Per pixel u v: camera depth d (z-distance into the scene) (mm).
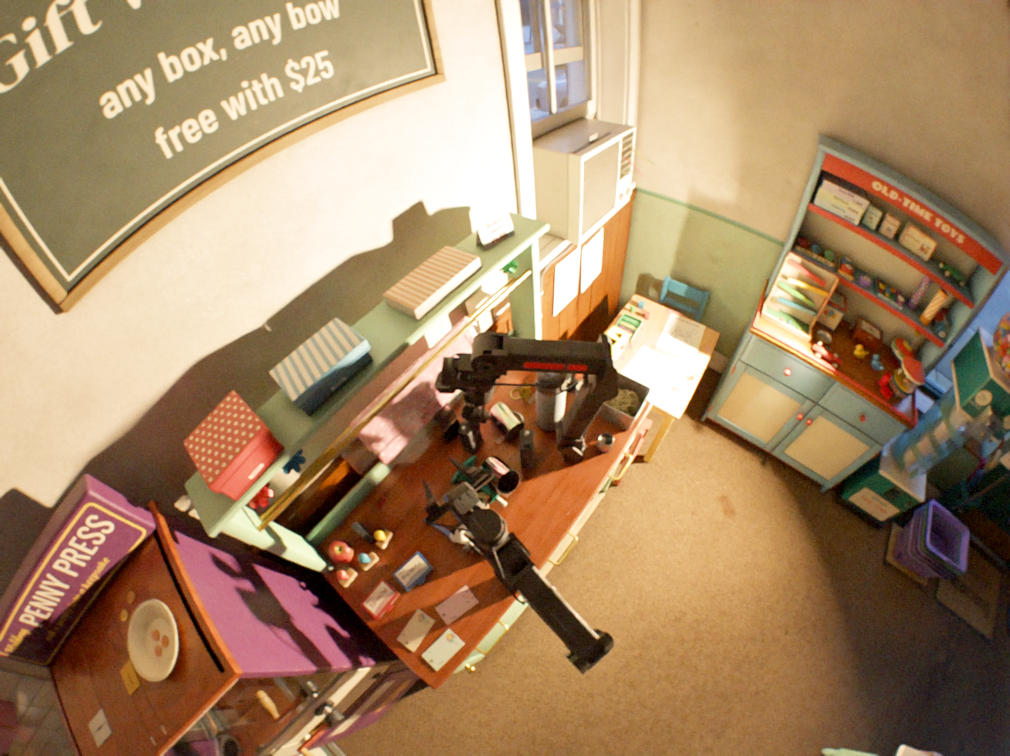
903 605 1081
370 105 596
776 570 1454
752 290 1679
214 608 463
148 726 290
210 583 516
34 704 326
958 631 794
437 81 667
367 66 547
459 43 655
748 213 1425
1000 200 416
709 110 1208
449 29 615
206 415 661
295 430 632
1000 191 398
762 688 1135
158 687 333
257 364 715
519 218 941
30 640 276
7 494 323
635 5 965
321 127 553
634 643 1418
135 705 308
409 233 871
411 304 739
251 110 449
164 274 481
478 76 749
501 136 922
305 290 728
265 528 737
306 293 734
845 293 1256
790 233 1249
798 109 931
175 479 647
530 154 1025
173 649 353
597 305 2107
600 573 1641
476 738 1252
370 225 773
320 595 952
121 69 254
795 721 975
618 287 2279
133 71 270
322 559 926
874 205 917
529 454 996
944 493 1141
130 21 216
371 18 485
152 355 520
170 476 635
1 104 132
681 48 1071
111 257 384
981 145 381
